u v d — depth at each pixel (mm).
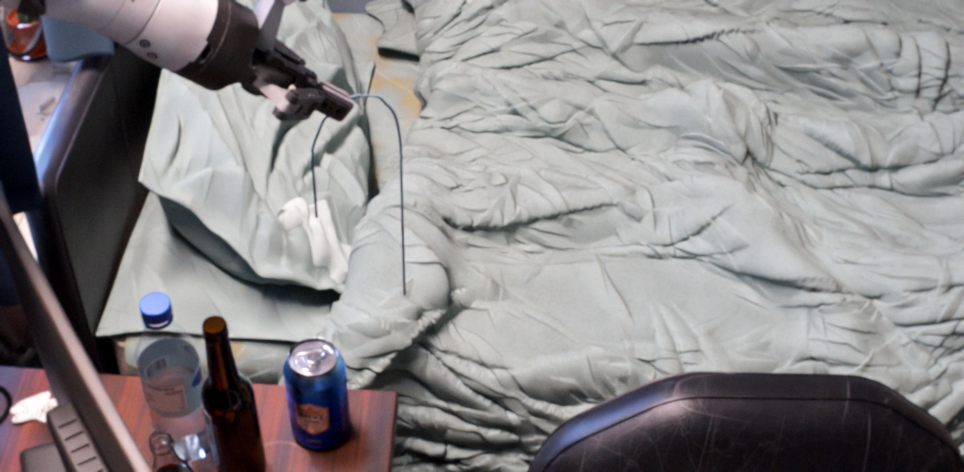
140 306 1197
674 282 1846
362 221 1782
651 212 1878
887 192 2000
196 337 1795
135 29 915
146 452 1333
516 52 2151
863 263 1772
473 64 2051
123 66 1871
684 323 1781
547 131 2030
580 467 1098
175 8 923
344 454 1340
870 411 1072
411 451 1816
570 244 1889
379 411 1386
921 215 1969
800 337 1755
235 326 1793
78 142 1677
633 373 1751
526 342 1764
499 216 1846
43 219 1598
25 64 2060
